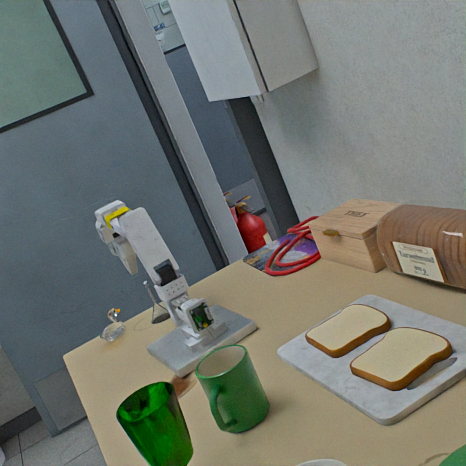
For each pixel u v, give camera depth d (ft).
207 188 9.386
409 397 2.787
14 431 9.685
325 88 4.888
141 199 8.943
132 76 8.799
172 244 9.180
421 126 4.092
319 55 4.754
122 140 8.738
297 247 4.988
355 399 2.913
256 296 4.465
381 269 4.080
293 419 3.019
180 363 3.843
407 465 2.495
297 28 4.713
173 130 9.094
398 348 3.068
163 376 3.921
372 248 4.036
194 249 9.289
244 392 3.028
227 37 4.749
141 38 8.778
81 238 8.790
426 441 2.571
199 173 9.313
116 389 4.014
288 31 4.692
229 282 4.905
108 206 4.468
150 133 8.834
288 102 5.524
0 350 9.474
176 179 9.203
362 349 3.261
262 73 4.669
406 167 4.436
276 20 4.649
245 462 2.876
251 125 6.179
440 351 2.925
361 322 3.418
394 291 3.767
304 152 5.693
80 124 8.548
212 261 9.401
